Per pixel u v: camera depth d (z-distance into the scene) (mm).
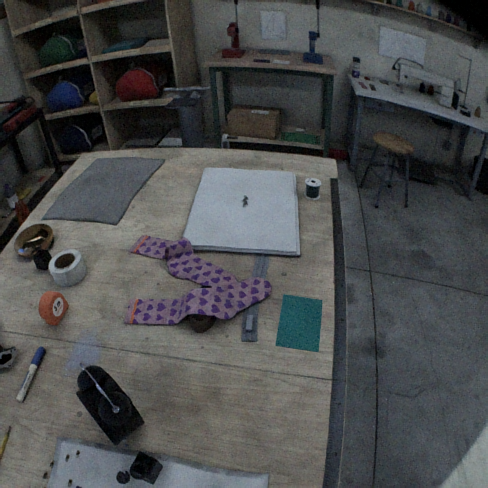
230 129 2815
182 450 665
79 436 694
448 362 1686
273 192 1043
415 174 2612
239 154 1238
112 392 588
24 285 951
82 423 709
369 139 2896
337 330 778
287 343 770
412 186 2603
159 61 2558
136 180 1187
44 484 641
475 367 1646
